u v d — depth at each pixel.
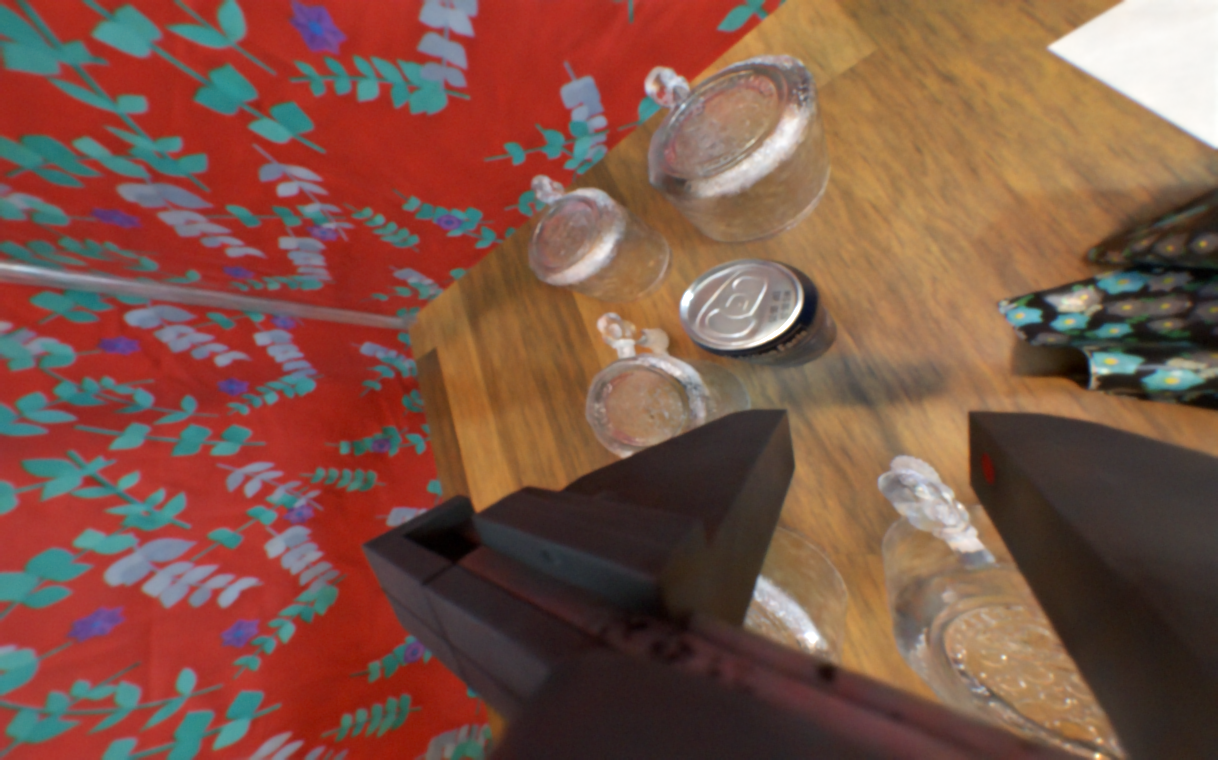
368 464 0.479
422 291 0.530
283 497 0.402
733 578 0.054
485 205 0.383
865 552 0.214
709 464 0.073
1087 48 0.167
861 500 0.216
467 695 0.441
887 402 0.210
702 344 0.164
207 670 0.313
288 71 0.229
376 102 0.258
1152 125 0.155
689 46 0.266
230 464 0.383
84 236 0.317
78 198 0.282
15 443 0.296
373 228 0.382
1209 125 0.147
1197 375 0.118
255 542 0.370
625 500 0.064
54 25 0.188
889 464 0.208
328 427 0.465
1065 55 0.171
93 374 0.343
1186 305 0.142
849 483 0.220
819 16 0.237
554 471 0.383
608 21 0.239
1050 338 0.167
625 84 0.284
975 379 0.187
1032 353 0.175
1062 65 0.172
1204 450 0.146
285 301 0.480
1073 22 0.170
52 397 0.320
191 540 0.340
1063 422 0.067
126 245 0.336
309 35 0.214
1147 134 0.156
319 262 0.418
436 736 0.403
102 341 0.357
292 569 0.380
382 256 0.431
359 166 0.306
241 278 0.417
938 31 0.200
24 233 0.302
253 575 0.358
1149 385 0.125
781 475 0.088
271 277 0.426
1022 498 0.054
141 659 0.293
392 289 0.508
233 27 0.203
